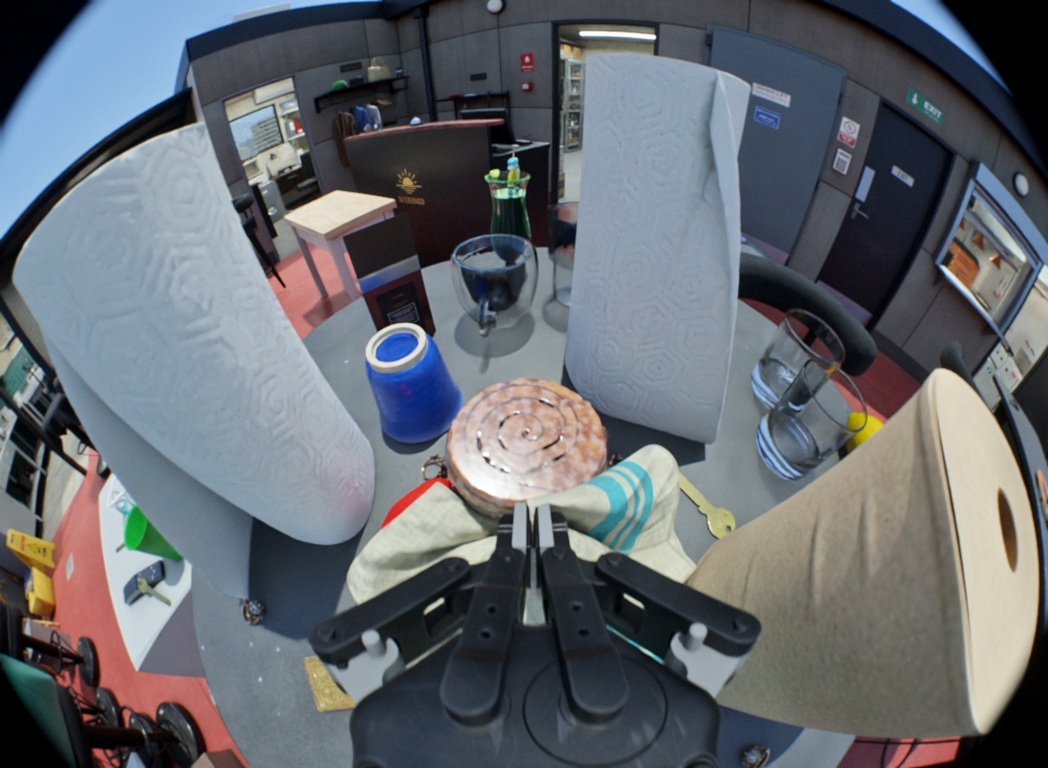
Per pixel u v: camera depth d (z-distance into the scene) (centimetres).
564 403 23.7
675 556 20.6
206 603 17.6
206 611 17.1
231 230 10.4
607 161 16.6
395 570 19.7
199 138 6.6
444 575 9.5
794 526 11.1
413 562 20.7
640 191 16.2
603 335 25.0
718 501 23.9
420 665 6.0
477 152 135.5
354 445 23.6
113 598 21.9
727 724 12.3
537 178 173.5
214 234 9.1
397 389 24.1
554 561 10.1
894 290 142.3
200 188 7.6
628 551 20.7
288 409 15.2
